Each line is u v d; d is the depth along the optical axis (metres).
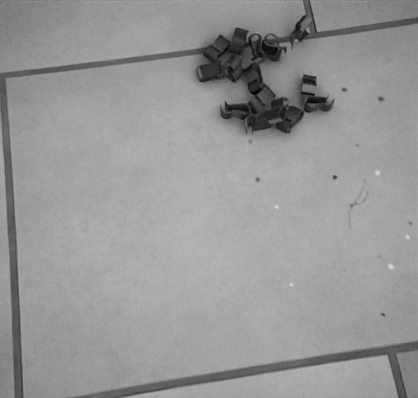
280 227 0.507
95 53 0.557
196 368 0.471
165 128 0.535
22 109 0.539
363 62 0.557
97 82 0.548
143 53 0.558
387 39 0.565
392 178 0.522
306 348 0.476
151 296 0.488
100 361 0.472
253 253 0.500
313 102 0.542
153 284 0.491
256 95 0.531
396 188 0.519
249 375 0.469
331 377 0.470
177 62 0.555
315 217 0.510
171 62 0.555
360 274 0.495
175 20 0.569
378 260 0.499
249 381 0.468
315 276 0.494
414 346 0.478
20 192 0.514
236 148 0.529
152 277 0.493
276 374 0.470
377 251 0.501
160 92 0.546
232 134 0.533
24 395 0.464
